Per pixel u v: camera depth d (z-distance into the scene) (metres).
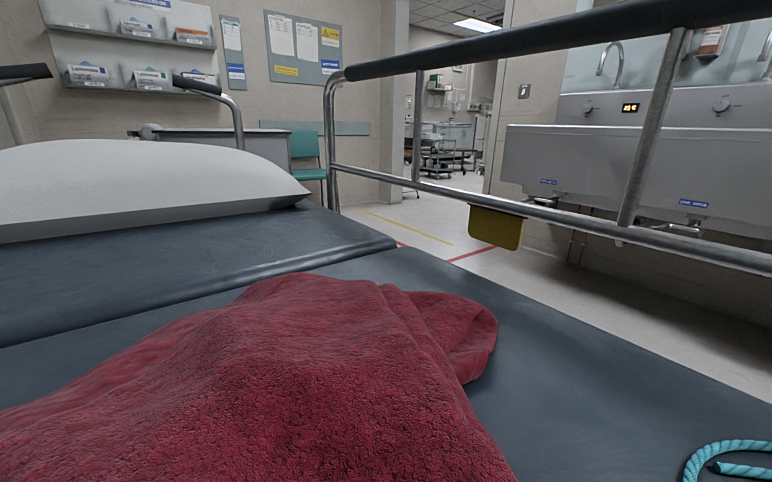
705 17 0.254
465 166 7.692
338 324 0.223
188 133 1.108
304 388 0.154
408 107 7.273
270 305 0.244
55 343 0.265
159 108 2.568
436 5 6.165
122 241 0.486
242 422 0.141
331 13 3.128
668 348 1.457
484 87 9.403
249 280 0.401
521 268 2.244
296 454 0.137
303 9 2.973
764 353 1.437
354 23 3.287
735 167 1.202
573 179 1.659
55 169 0.499
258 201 0.641
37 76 0.732
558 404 0.217
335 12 3.147
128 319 0.298
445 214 3.551
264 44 2.869
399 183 0.595
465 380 0.224
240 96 2.876
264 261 0.427
